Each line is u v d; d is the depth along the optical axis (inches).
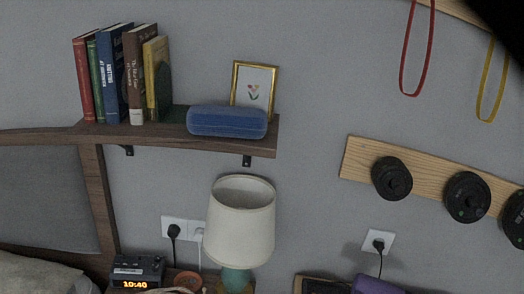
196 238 43.49
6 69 32.09
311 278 44.48
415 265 40.14
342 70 26.62
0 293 40.03
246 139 27.35
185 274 46.82
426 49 22.47
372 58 24.92
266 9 24.20
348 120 30.01
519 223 28.02
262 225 33.81
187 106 32.03
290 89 29.32
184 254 48.02
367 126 29.86
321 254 42.78
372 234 38.33
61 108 35.23
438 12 19.44
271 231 35.39
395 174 29.18
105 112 29.17
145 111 29.29
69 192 40.35
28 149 37.35
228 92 30.94
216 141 27.06
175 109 31.54
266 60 27.78
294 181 36.49
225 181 36.48
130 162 39.12
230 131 26.64
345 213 37.72
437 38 21.29
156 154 37.72
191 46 28.16
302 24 24.47
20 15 27.09
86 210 42.58
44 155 37.21
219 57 28.50
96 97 28.41
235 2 24.27
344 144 31.93
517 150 25.33
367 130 30.16
